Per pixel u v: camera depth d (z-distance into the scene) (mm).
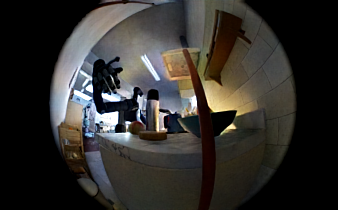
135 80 2590
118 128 642
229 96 305
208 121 109
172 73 1038
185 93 1216
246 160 71
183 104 2787
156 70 2206
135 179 100
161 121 3391
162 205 56
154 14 567
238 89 224
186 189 80
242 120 190
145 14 525
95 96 243
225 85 330
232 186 50
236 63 195
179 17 669
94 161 493
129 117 685
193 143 170
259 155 57
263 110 91
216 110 490
